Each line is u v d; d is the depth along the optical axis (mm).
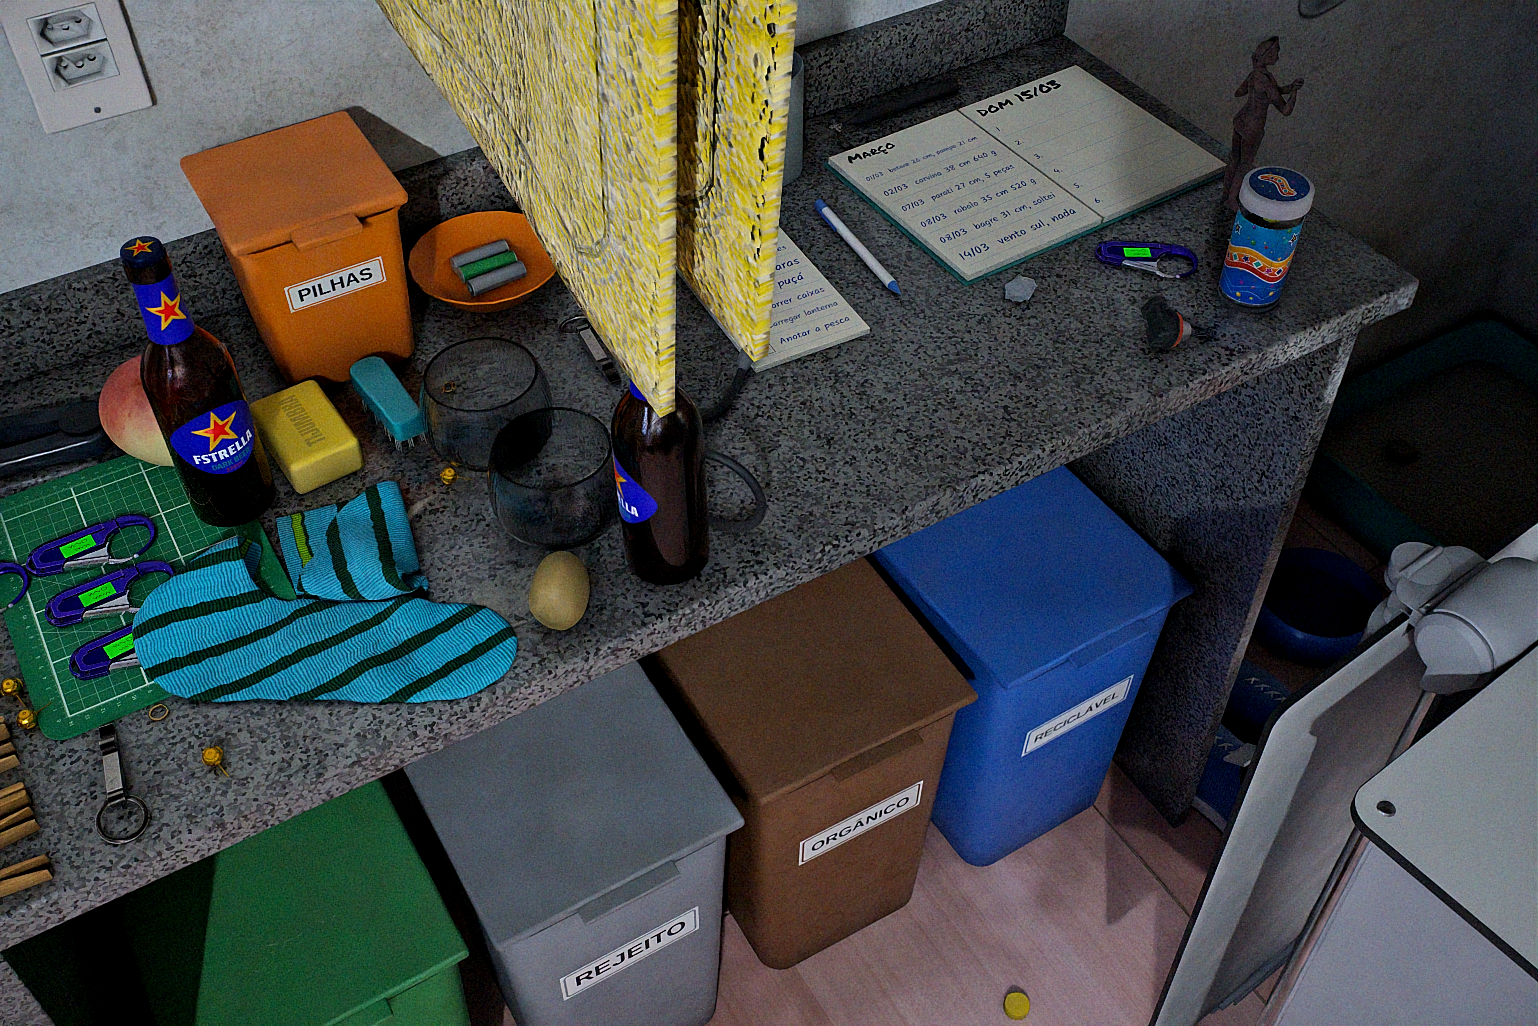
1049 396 1190
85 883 902
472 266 1279
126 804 938
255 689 993
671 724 1545
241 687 995
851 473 1132
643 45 279
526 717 1552
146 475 1132
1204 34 1718
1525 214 2386
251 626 1027
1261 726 1978
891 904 1849
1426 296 2387
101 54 1098
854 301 1273
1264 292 1240
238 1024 1329
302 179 1116
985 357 1222
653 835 1456
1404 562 1111
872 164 1397
